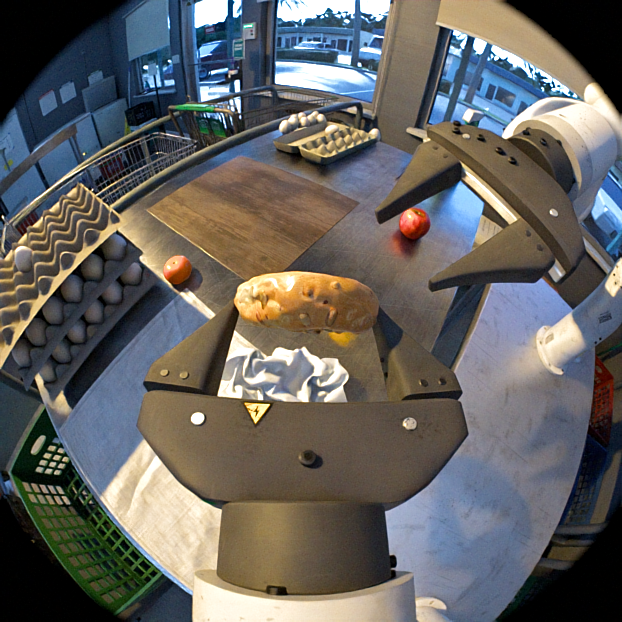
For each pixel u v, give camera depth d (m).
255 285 0.137
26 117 1.201
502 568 0.189
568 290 1.224
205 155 0.731
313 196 0.569
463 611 0.149
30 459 0.305
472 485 0.290
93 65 1.645
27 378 0.206
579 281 1.116
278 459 0.080
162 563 0.185
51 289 0.215
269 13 1.004
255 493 0.070
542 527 0.218
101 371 0.322
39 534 0.185
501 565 0.194
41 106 1.344
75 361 0.298
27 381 0.204
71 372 0.287
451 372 0.122
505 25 0.391
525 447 0.315
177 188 0.577
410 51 0.879
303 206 0.545
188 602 0.544
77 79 1.601
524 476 0.286
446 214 0.591
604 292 0.249
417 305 0.431
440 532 0.252
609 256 0.865
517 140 0.114
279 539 0.050
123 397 0.307
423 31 0.722
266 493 0.070
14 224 0.563
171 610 0.477
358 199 0.579
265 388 0.317
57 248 0.238
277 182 0.594
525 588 0.285
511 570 0.181
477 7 0.391
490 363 0.402
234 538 0.053
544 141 0.096
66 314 0.264
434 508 0.275
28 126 1.361
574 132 0.083
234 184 0.583
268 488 0.071
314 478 0.075
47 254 0.251
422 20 0.659
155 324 0.375
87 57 1.402
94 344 0.318
